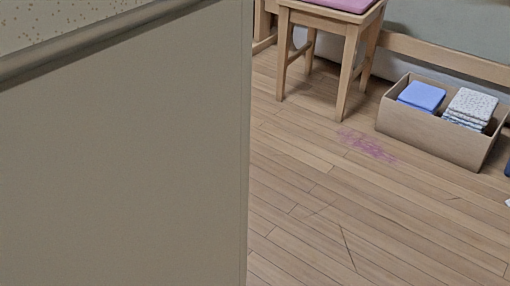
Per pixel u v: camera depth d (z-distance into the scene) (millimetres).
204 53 411
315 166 1492
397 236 1261
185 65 396
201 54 408
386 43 1747
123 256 433
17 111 284
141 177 408
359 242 1240
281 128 1658
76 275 390
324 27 1523
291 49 2181
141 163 400
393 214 1328
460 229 1288
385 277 1151
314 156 1533
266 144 1579
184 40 382
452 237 1263
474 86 1672
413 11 1905
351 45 1496
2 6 228
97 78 324
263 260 1183
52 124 309
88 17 271
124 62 338
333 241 1240
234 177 552
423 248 1229
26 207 318
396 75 1849
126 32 342
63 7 255
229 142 510
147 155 403
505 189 1427
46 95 296
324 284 1130
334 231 1269
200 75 419
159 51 363
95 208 376
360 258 1197
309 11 1496
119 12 287
